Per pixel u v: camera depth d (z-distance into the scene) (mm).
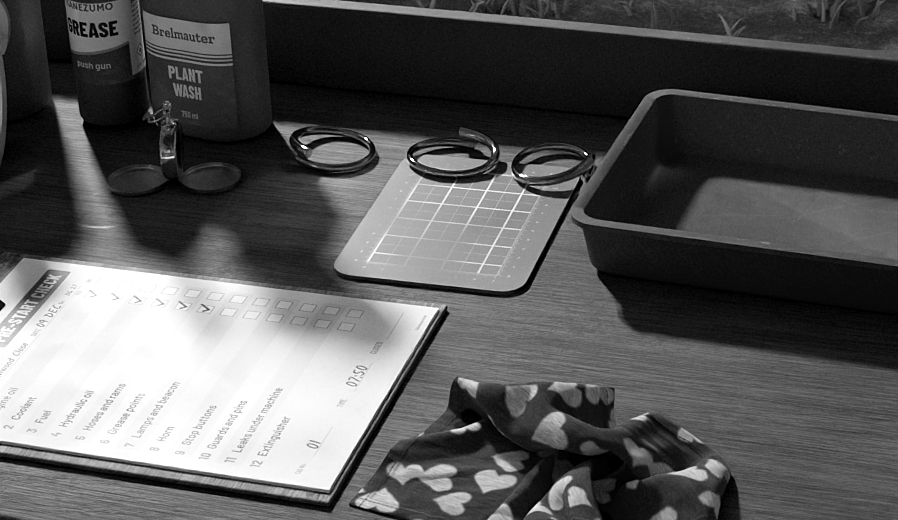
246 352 1468
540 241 1585
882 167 1645
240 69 1712
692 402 1408
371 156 1701
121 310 1520
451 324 1500
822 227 1586
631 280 1539
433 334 1490
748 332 1476
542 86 1757
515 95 1768
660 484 1301
